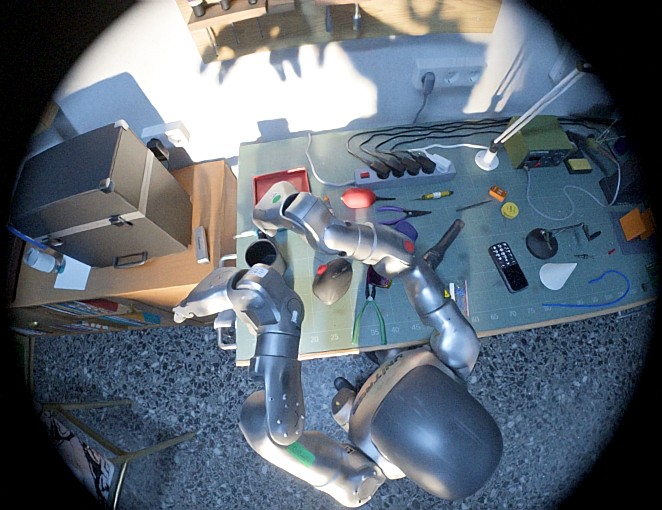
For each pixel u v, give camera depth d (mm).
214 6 503
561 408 1361
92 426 1487
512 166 824
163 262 854
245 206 839
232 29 562
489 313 689
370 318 707
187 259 851
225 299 394
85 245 714
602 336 1458
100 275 857
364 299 723
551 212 766
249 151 907
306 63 694
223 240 887
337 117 874
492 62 716
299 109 830
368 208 808
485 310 693
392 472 407
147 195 664
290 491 1338
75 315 1183
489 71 745
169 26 549
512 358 1471
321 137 904
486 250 743
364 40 649
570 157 810
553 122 757
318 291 705
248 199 846
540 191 790
